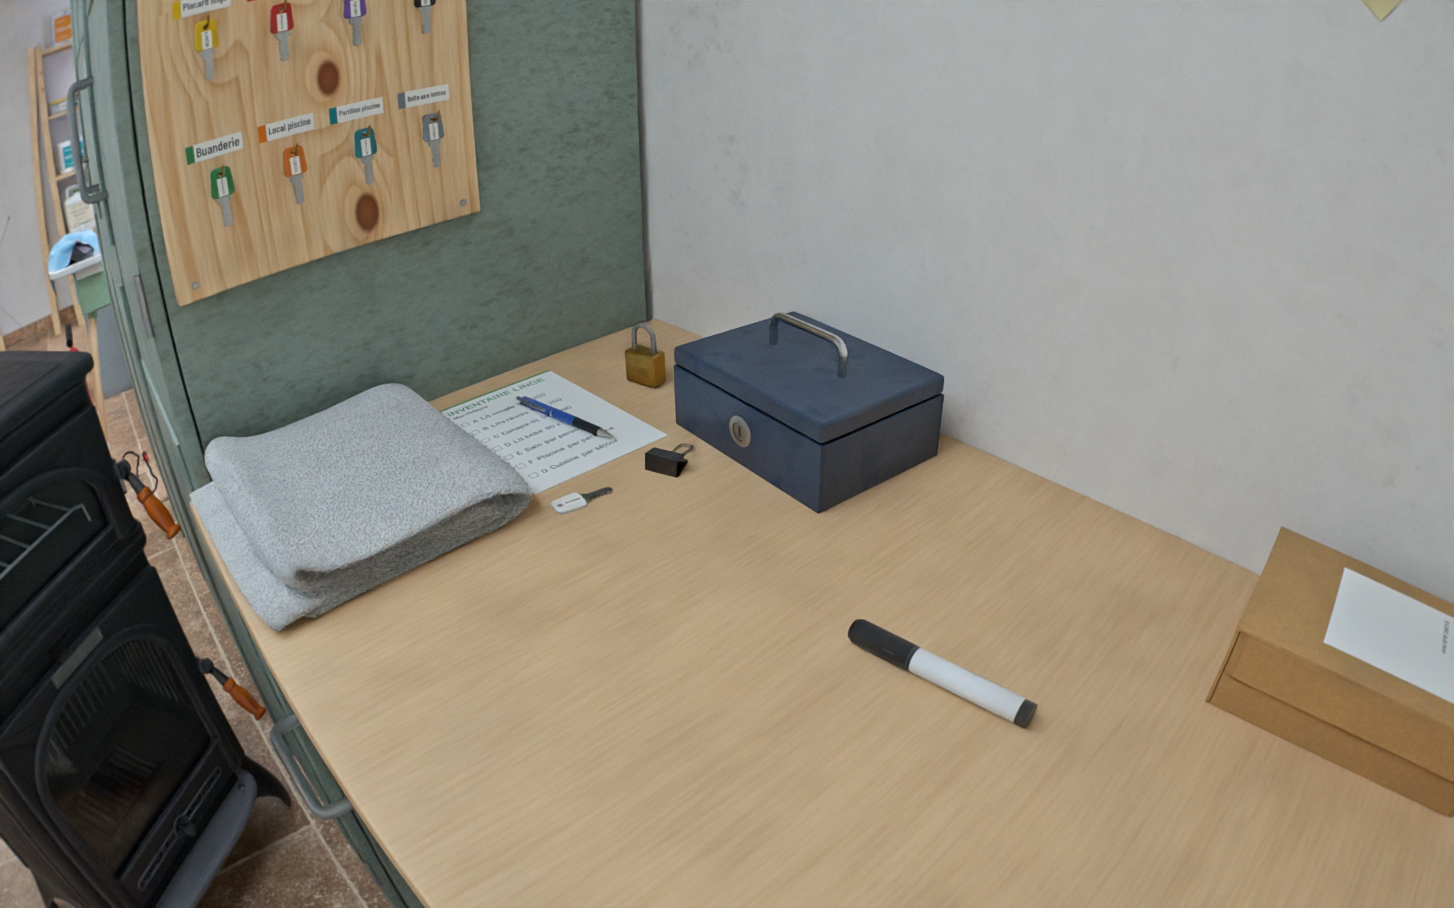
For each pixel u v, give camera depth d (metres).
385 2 0.666
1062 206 0.639
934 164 0.712
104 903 0.912
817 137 0.793
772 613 0.597
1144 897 0.377
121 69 0.522
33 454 0.833
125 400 3.030
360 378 0.821
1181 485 0.647
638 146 0.963
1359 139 0.435
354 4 0.631
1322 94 0.443
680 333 1.035
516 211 0.883
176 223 0.608
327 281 0.756
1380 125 0.418
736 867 0.416
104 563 0.990
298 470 0.684
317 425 0.747
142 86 0.543
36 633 0.845
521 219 0.892
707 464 0.771
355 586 0.597
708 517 0.700
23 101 3.348
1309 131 0.462
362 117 0.702
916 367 0.754
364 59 0.678
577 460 0.777
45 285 3.927
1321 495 0.551
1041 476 0.749
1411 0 0.358
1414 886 0.334
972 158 0.682
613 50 0.884
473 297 0.886
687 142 0.924
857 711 0.515
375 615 0.588
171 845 1.077
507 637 0.573
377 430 0.744
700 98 0.883
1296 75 0.452
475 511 0.661
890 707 0.517
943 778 0.465
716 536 0.677
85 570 0.940
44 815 0.806
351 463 0.696
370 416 0.763
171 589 1.966
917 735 0.495
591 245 0.972
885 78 0.711
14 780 0.759
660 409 0.864
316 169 0.690
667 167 0.964
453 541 0.659
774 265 0.901
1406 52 0.379
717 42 0.833
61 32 3.247
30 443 0.844
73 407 0.924
